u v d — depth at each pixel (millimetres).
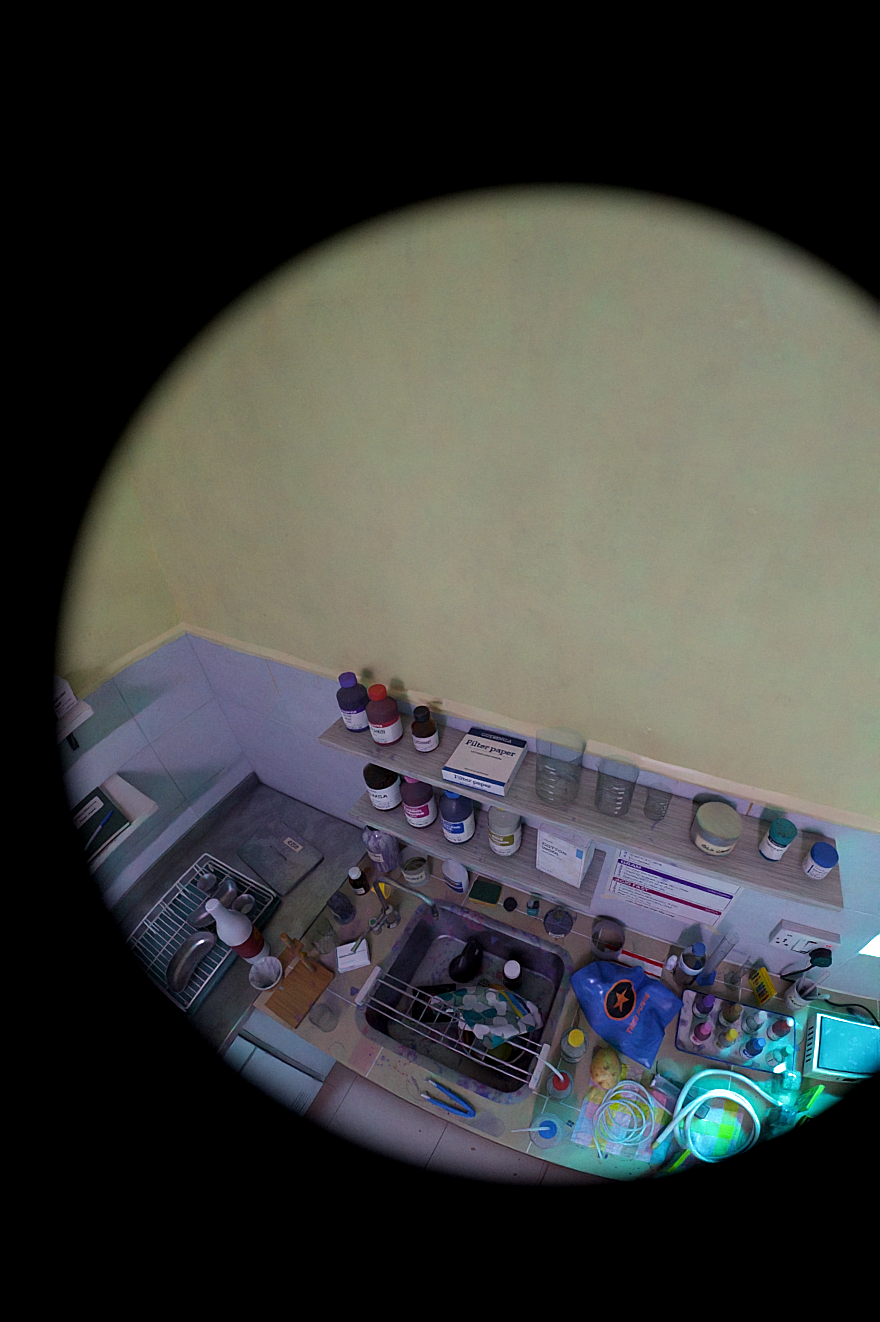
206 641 1174
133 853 1129
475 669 872
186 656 1210
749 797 792
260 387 679
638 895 1099
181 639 1183
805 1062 903
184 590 1096
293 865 1304
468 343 545
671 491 568
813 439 478
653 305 456
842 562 540
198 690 1273
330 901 1218
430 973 1223
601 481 592
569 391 540
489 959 1269
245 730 1387
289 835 1390
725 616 637
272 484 791
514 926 1202
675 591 642
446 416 611
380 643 927
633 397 520
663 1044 971
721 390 483
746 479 529
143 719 1115
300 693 1132
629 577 655
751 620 626
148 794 1164
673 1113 844
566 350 513
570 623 735
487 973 1235
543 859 962
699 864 732
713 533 579
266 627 1046
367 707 890
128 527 960
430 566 772
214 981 1002
